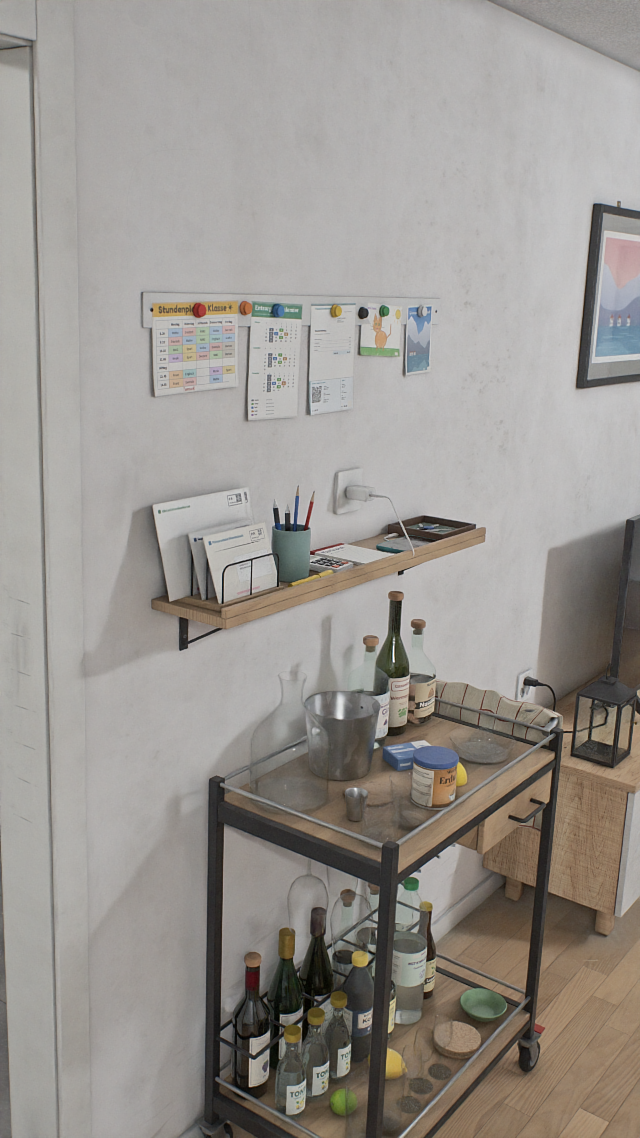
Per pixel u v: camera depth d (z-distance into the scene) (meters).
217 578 1.842
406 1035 2.390
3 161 1.571
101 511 1.761
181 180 1.775
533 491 3.049
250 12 1.834
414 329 2.404
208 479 1.954
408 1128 2.073
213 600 1.853
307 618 2.277
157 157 1.725
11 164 1.562
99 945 1.939
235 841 2.211
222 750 2.125
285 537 2.003
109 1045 2.008
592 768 2.972
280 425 2.092
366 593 2.444
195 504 1.900
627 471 3.601
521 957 2.977
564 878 3.058
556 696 3.448
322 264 2.109
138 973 2.039
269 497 2.104
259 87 1.883
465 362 2.618
